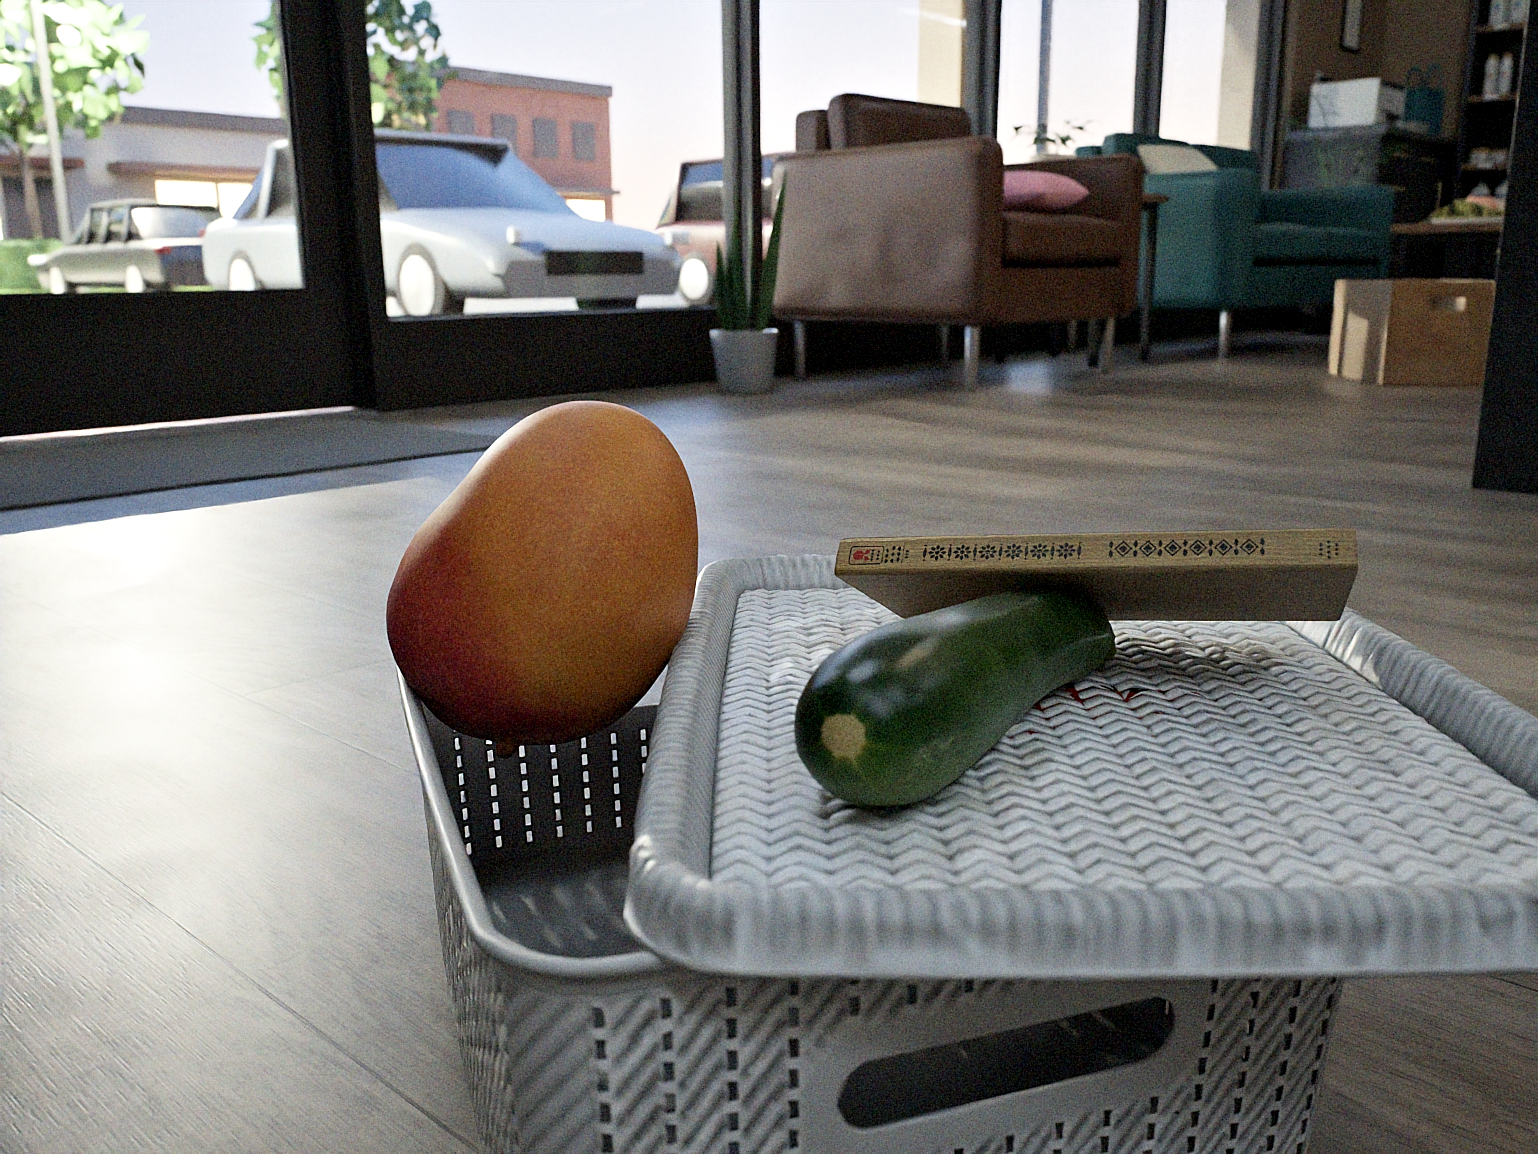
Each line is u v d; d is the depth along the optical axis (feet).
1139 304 14.445
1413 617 3.711
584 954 1.901
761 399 10.099
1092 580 1.515
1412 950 0.954
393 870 2.190
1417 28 21.699
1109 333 12.067
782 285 11.529
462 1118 1.547
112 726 2.900
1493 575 4.204
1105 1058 1.641
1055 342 14.522
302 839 2.313
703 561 4.496
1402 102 19.584
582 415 1.638
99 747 2.772
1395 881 1.085
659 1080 1.049
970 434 7.873
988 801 1.252
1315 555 1.396
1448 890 0.966
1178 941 0.950
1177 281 14.058
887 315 10.826
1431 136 20.193
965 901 0.958
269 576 4.325
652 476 1.612
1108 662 1.677
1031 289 10.742
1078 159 11.931
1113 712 1.495
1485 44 20.746
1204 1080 1.259
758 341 10.411
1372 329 11.053
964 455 6.992
